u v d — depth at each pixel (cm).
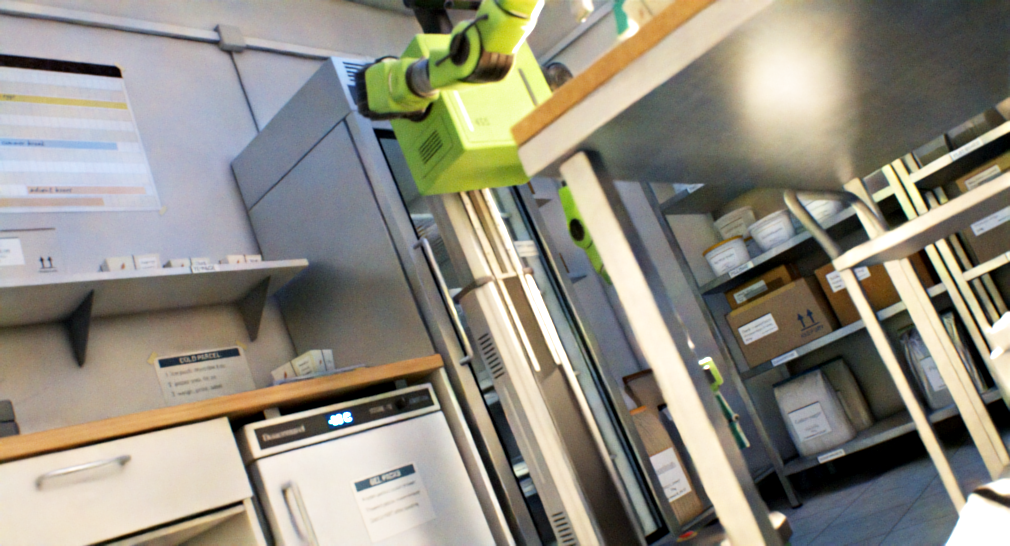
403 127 172.2
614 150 103.4
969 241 276.4
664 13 87.7
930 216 132.8
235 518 172.4
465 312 177.2
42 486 141.8
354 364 253.1
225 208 279.1
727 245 332.9
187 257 259.9
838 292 304.5
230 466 169.1
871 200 183.3
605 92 92.9
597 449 170.2
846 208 323.8
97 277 207.2
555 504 164.9
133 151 263.0
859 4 88.8
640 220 406.1
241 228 280.1
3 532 134.0
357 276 249.2
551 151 98.1
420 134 168.1
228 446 170.9
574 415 170.7
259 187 277.4
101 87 265.0
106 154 255.4
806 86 108.8
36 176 235.3
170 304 243.2
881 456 340.8
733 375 327.6
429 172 167.8
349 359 254.4
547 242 285.8
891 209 322.9
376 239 242.8
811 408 316.8
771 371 369.5
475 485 218.7
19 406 204.4
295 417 187.8
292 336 271.7
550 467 164.6
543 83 178.3
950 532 188.0
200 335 250.8
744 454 380.3
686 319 394.4
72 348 221.0
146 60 283.3
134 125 267.7
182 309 250.4
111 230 245.2
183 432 165.3
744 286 330.4
